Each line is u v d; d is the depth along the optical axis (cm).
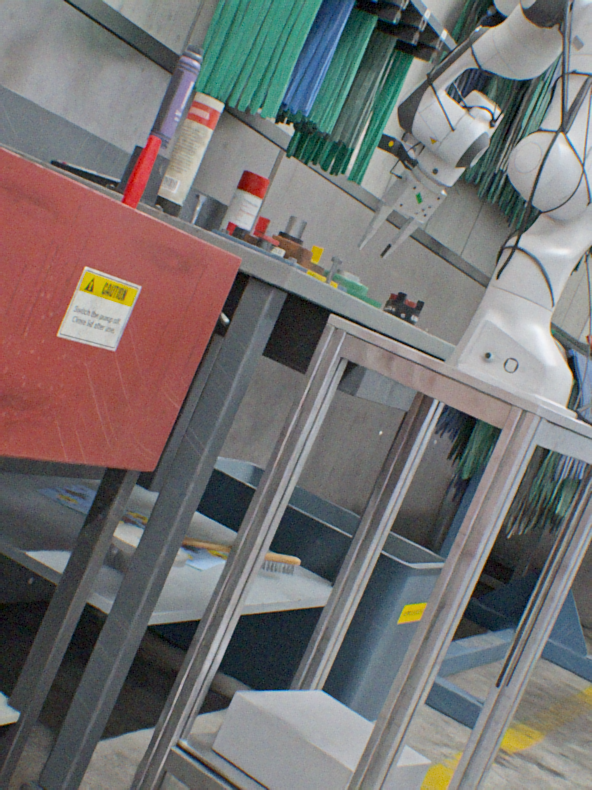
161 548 208.1
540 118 369.4
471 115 256.7
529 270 211.6
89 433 170.5
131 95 264.5
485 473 193.9
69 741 210.7
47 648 189.1
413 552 338.2
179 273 174.1
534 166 205.8
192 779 211.7
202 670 214.1
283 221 340.2
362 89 288.7
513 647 205.9
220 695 300.3
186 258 174.2
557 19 219.6
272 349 255.7
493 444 364.3
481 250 478.8
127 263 162.8
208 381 207.9
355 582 242.1
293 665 311.1
